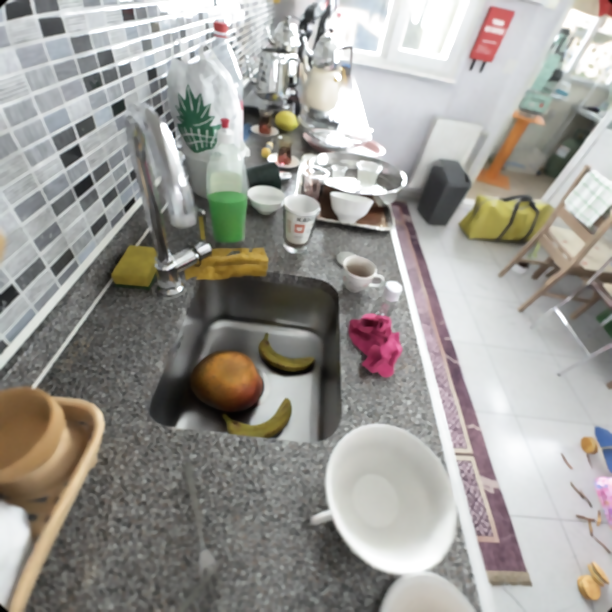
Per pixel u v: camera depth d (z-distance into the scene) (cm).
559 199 290.8
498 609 103.2
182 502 37.0
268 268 68.7
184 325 61.1
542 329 205.2
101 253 56.5
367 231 85.5
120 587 31.3
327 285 69.1
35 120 40.1
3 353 40.1
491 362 178.4
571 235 206.4
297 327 82.0
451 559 37.2
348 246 79.1
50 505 31.4
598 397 172.6
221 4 104.8
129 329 52.5
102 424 34.6
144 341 51.3
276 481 40.1
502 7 209.5
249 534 35.9
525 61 230.1
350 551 36.2
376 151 128.1
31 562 26.0
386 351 53.1
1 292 38.7
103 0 49.0
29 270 42.4
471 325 197.3
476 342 187.6
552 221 201.9
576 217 178.0
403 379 54.1
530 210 266.3
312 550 35.7
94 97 50.3
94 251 55.8
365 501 35.9
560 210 194.7
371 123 266.1
